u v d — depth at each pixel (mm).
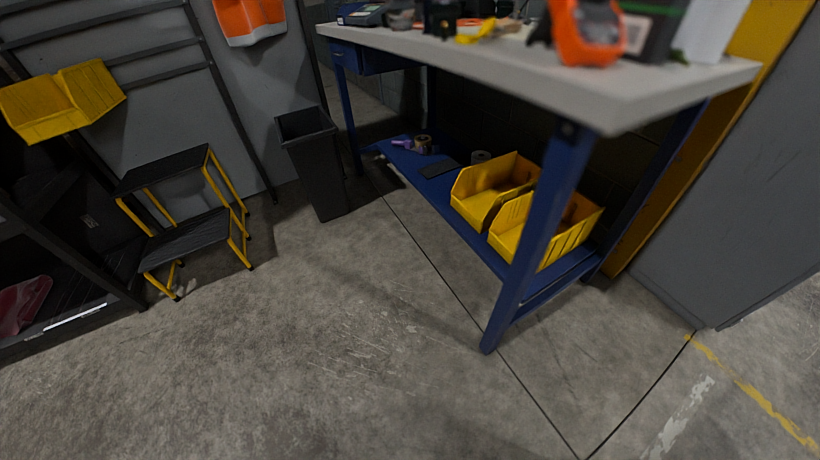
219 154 1304
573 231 843
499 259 952
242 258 1148
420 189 1278
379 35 600
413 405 792
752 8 421
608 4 256
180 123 1121
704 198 721
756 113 537
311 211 1514
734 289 708
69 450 651
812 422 584
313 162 1169
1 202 581
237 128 1276
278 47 1145
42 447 647
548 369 840
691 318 874
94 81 752
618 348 861
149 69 935
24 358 871
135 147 1071
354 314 1039
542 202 409
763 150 549
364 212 1481
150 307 1073
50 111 723
